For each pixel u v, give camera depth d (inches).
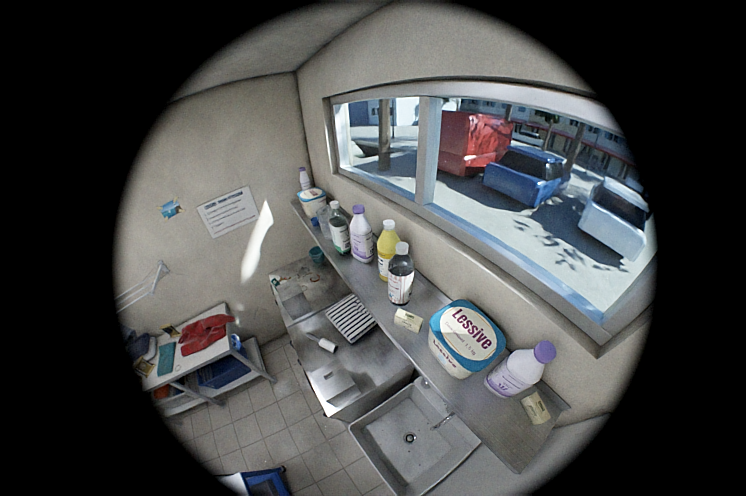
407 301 27.82
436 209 26.25
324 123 36.28
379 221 35.07
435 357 22.37
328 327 47.93
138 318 39.35
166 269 41.64
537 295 17.20
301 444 54.31
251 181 47.60
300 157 52.36
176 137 28.48
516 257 18.85
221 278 56.30
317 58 26.57
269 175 49.91
